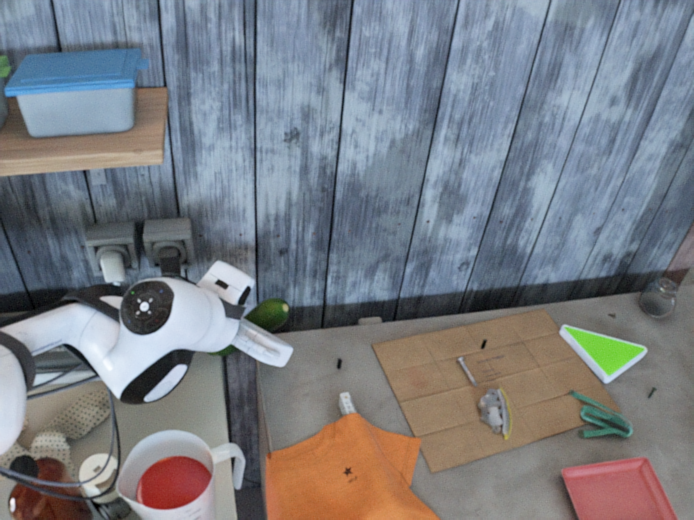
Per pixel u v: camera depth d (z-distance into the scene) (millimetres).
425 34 865
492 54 912
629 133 1088
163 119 747
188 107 862
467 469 926
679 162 1177
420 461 933
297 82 877
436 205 1110
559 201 1174
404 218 1113
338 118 936
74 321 690
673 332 1221
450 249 1200
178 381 723
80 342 703
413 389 1043
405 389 1042
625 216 1256
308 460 914
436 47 884
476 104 973
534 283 1340
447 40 879
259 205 1019
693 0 908
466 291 1305
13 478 492
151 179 934
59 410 894
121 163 684
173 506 690
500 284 1315
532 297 1376
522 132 1033
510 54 919
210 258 1075
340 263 1157
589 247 1298
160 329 639
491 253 1236
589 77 980
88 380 713
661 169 1179
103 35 757
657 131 1102
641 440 989
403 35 859
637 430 1007
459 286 1287
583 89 995
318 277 1172
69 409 894
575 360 1128
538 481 915
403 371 1075
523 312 1227
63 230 959
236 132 911
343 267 1166
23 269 993
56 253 988
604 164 1131
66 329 683
